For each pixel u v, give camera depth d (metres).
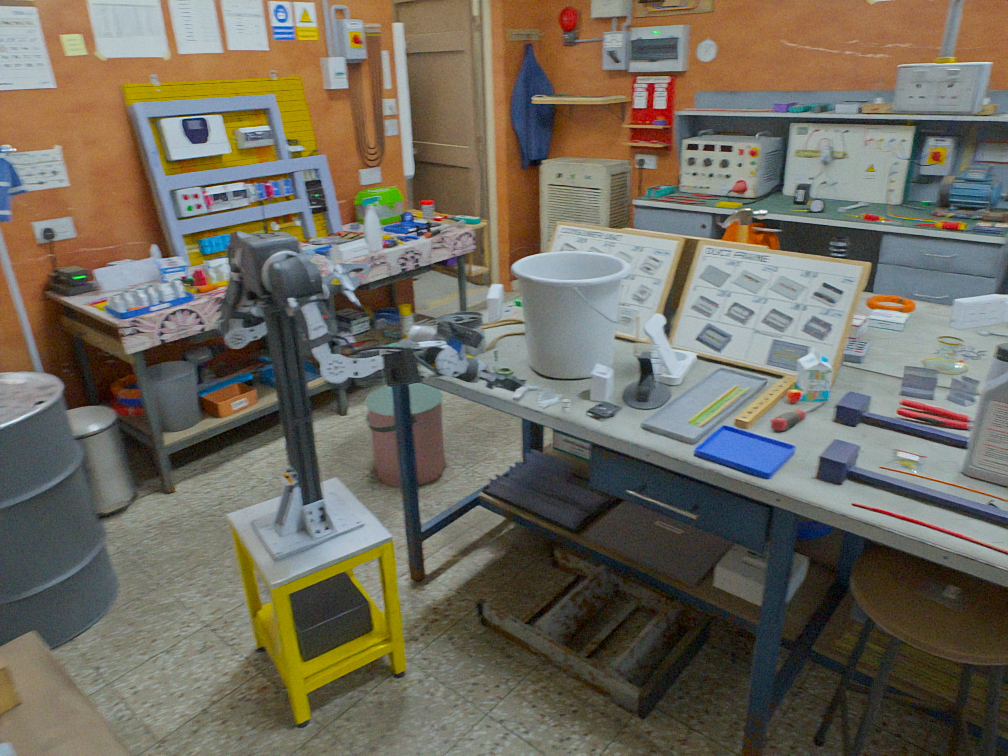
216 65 3.390
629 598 2.292
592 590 2.250
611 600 2.320
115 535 2.734
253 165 3.487
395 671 2.035
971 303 2.112
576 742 1.843
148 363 3.478
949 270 3.251
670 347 1.890
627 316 2.149
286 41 3.625
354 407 3.691
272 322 1.680
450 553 2.568
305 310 1.505
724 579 2.046
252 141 3.467
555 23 4.907
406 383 1.522
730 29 4.185
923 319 2.226
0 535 2.023
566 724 1.893
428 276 5.913
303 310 1.505
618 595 2.320
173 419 2.996
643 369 1.754
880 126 3.692
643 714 1.884
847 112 3.709
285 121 3.665
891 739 1.821
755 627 1.964
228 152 3.378
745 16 4.110
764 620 1.554
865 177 3.811
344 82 3.861
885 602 1.382
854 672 1.666
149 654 2.169
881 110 3.618
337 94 3.917
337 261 3.367
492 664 2.090
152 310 2.738
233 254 1.753
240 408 3.188
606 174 4.686
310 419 1.810
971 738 1.816
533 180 5.339
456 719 1.919
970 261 3.188
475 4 5.283
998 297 2.137
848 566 2.045
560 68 4.991
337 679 2.057
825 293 1.833
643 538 2.269
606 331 1.857
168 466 2.953
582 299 1.781
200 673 2.094
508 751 1.825
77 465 2.195
